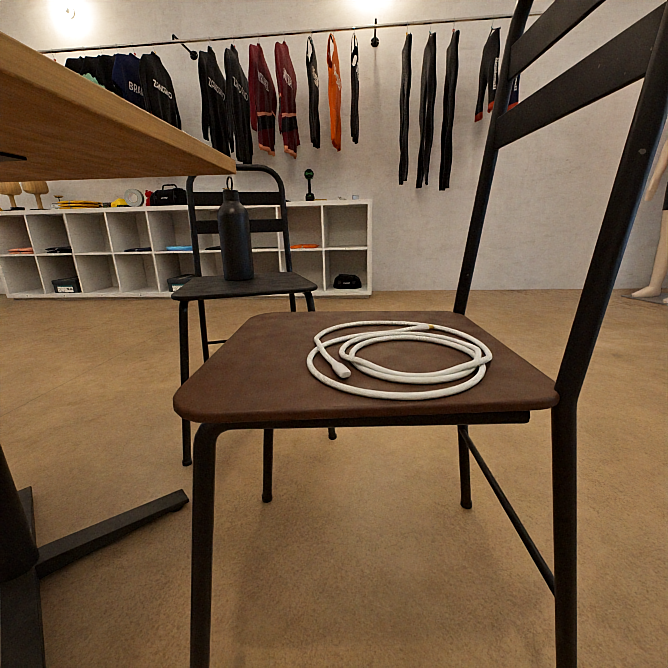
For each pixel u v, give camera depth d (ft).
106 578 2.061
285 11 9.000
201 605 1.192
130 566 2.131
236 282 3.360
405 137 8.213
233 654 1.678
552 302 8.728
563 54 8.753
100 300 10.470
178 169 2.142
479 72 9.016
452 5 8.662
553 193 9.678
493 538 2.257
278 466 2.990
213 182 10.386
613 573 2.015
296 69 9.355
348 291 9.658
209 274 10.616
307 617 1.828
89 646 1.725
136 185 10.608
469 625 1.773
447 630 1.754
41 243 10.339
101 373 5.056
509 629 1.751
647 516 2.394
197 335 6.756
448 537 2.273
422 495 2.630
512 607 1.851
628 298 8.952
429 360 1.320
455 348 1.427
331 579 2.022
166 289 10.453
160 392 4.414
